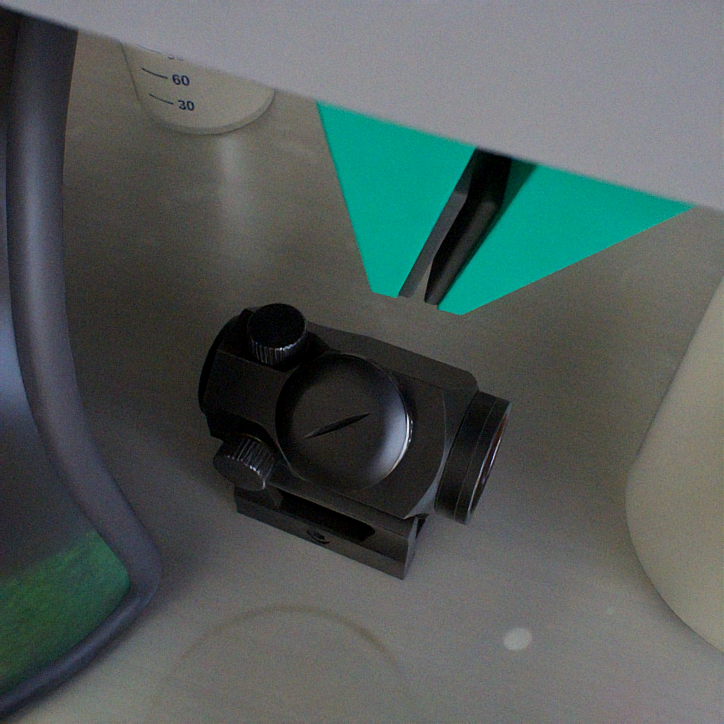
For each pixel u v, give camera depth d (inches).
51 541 8.45
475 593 11.06
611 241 3.77
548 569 11.24
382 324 13.25
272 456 9.47
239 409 9.56
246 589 11.04
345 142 3.49
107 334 13.07
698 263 13.97
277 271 13.77
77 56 16.32
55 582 8.98
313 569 11.19
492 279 4.44
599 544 11.43
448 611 10.93
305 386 9.02
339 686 10.44
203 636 10.73
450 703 10.36
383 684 10.46
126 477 11.84
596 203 3.50
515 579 11.16
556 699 10.41
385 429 8.86
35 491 7.80
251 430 9.48
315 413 9.01
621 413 12.49
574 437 12.27
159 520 11.51
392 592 11.04
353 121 3.33
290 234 14.18
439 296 4.88
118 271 13.71
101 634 10.32
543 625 10.86
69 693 10.38
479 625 10.85
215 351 9.75
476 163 4.33
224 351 9.53
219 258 13.89
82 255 13.86
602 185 3.36
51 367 6.87
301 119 15.60
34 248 6.37
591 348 13.08
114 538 9.01
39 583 8.78
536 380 12.76
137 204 14.46
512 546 11.40
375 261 4.57
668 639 10.81
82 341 13.00
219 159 15.04
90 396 12.50
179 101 14.74
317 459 9.06
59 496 8.10
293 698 10.36
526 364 12.91
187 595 10.99
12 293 6.50
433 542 11.40
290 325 9.31
